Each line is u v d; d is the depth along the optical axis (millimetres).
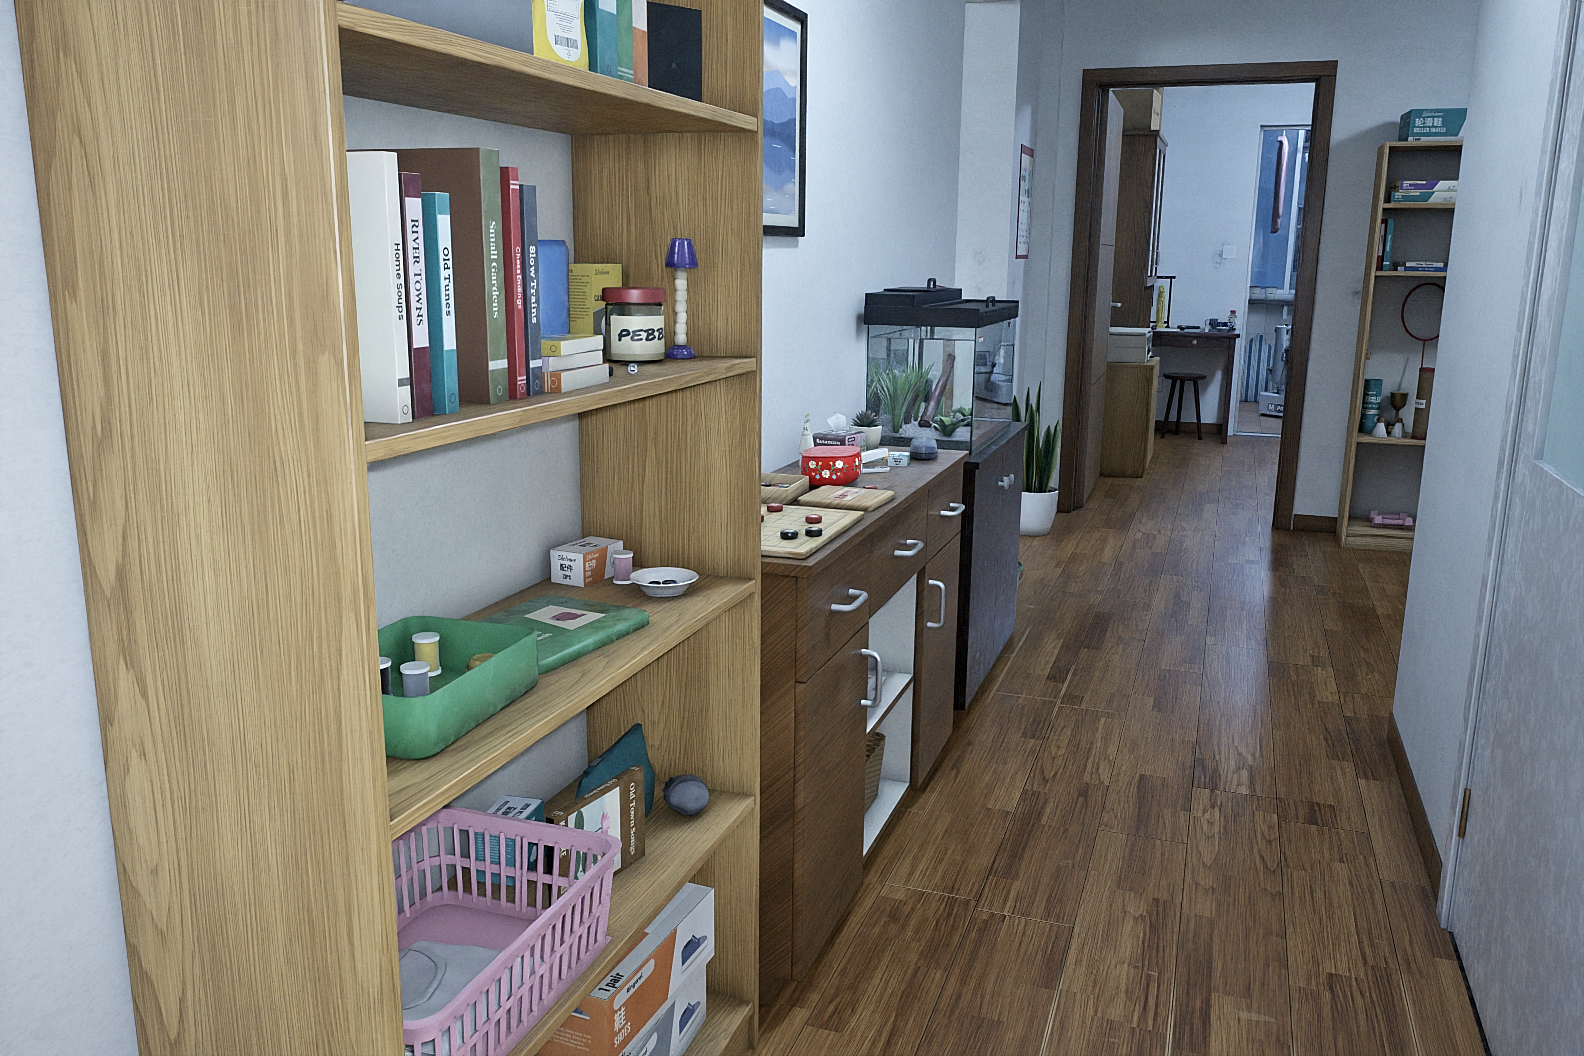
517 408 1197
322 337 955
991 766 3154
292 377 972
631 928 1549
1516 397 2190
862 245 3311
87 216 1007
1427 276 5478
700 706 1928
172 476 1033
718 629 1890
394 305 1064
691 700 1931
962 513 3253
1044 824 2838
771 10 2536
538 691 1375
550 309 1498
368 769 1027
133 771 1120
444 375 1141
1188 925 2419
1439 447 2981
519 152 1681
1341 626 4379
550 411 1250
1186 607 4591
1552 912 1755
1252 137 8525
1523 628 2055
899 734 2846
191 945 1141
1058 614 4483
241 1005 1135
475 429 1128
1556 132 2090
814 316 2982
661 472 1868
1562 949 1694
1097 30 5741
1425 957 2318
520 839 1549
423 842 1573
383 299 1064
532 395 1296
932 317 3208
